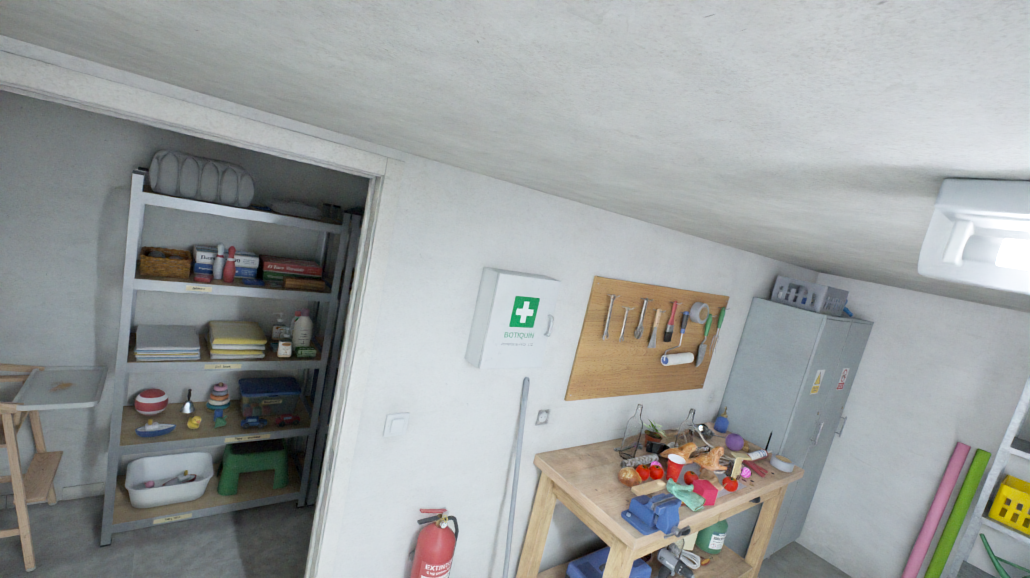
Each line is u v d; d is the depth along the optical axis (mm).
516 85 473
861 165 484
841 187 603
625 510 1790
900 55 257
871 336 3251
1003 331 2747
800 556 3341
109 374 2371
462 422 1815
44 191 2067
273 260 2515
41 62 921
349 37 439
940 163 423
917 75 275
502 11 312
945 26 223
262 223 2608
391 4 341
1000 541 2691
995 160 385
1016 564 2499
